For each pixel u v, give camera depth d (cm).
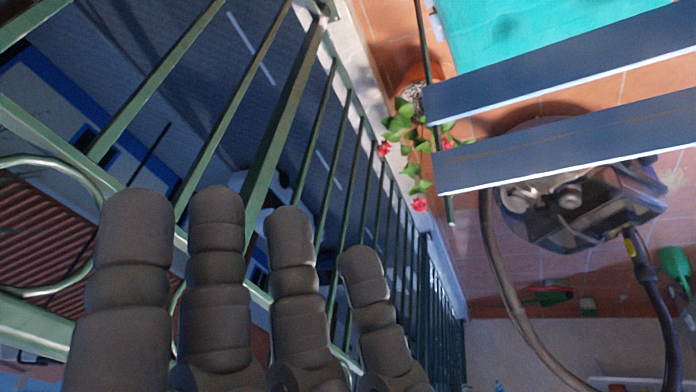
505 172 45.9
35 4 32.7
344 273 10.0
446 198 49.8
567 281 222.1
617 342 229.7
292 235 9.6
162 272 6.9
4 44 30.1
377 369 9.0
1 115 29.6
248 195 56.3
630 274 208.2
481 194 104.6
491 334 260.2
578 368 228.9
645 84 116.1
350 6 105.5
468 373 250.2
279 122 67.0
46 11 33.4
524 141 45.7
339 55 102.0
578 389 83.6
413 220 160.4
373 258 10.0
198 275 8.1
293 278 9.2
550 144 44.2
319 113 86.1
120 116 38.7
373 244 110.5
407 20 109.9
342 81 107.6
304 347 8.6
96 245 6.7
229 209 8.9
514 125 135.6
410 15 108.6
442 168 50.1
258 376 8.0
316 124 83.6
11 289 28.5
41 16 33.0
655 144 39.1
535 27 57.1
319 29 90.6
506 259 212.8
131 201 7.0
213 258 8.3
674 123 38.7
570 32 57.0
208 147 50.2
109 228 6.7
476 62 63.3
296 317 8.8
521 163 45.3
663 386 96.0
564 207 107.7
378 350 9.1
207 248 8.4
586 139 42.4
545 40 58.4
